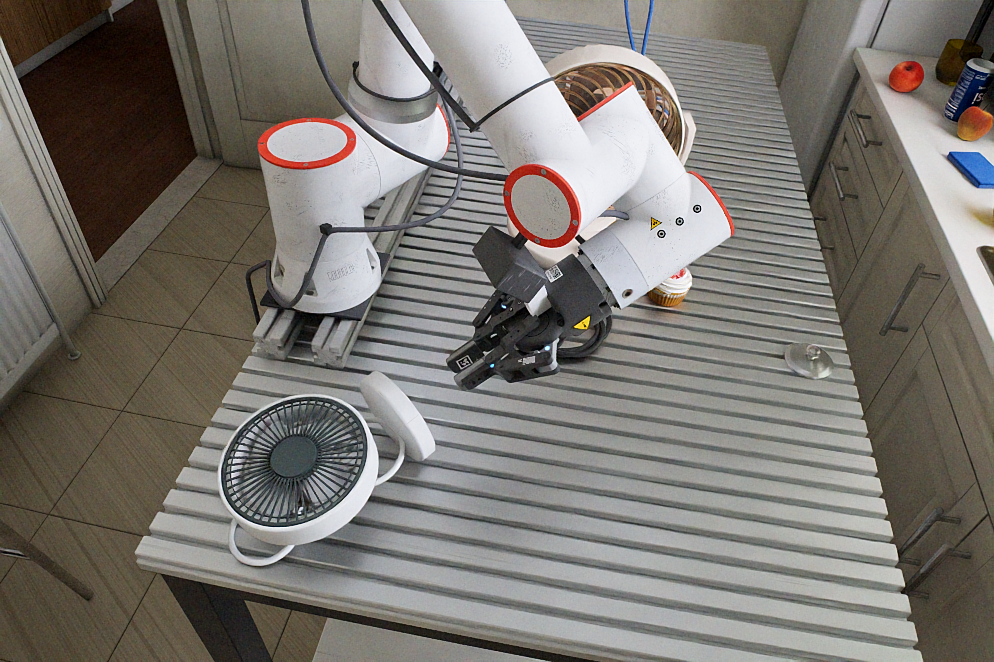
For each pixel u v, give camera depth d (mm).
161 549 736
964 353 1103
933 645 1049
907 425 1249
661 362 967
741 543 774
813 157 1940
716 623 707
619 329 1011
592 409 908
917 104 1491
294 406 764
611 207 1064
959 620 997
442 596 715
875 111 1645
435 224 1170
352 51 2412
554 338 704
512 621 700
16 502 1705
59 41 3524
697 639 707
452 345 972
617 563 751
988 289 1043
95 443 1843
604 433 877
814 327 1033
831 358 988
